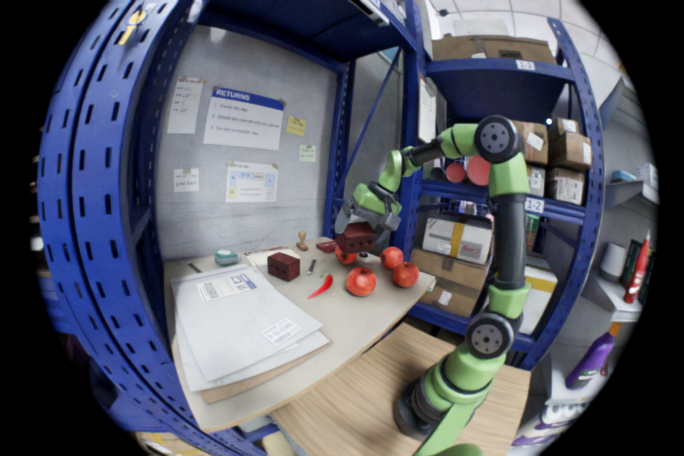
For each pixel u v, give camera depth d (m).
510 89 0.589
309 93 0.776
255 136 0.649
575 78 0.200
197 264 0.450
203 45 0.389
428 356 0.411
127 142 0.117
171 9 0.071
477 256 0.626
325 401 0.275
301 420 0.216
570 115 0.375
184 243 0.515
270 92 0.646
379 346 0.465
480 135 0.200
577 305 0.313
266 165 0.709
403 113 0.743
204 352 0.180
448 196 0.653
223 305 0.299
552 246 0.674
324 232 0.888
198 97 0.454
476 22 0.595
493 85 0.626
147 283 0.341
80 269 0.058
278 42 0.511
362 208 0.382
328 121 0.891
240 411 0.118
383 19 0.362
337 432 0.195
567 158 0.283
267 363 0.204
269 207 0.754
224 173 0.594
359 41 0.569
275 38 0.486
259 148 0.673
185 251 0.519
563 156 0.308
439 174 0.787
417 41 0.506
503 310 0.163
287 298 0.394
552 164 0.412
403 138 0.756
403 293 0.453
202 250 0.568
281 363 0.211
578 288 0.275
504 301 0.164
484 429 0.125
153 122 0.327
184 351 0.168
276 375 0.191
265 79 0.613
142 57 0.081
